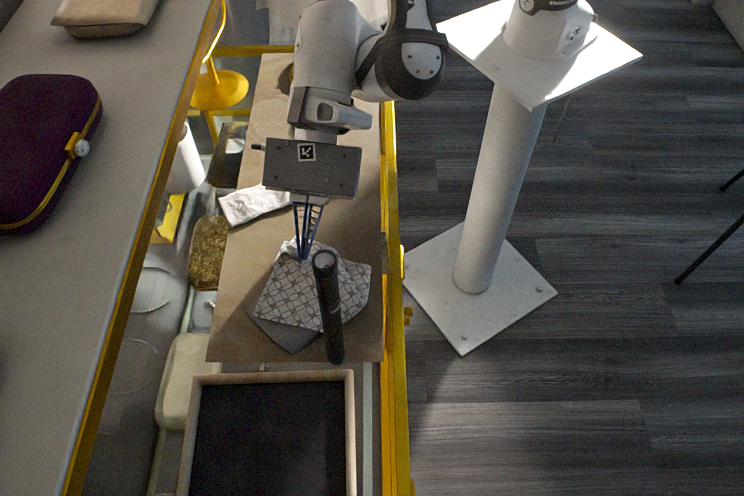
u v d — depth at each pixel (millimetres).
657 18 3064
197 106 1091
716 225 2167
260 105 1099
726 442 1656
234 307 824
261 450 690
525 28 1136
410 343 1863
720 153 2413
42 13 624
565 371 1801
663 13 3097
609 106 2596
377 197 954
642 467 1615
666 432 1677
